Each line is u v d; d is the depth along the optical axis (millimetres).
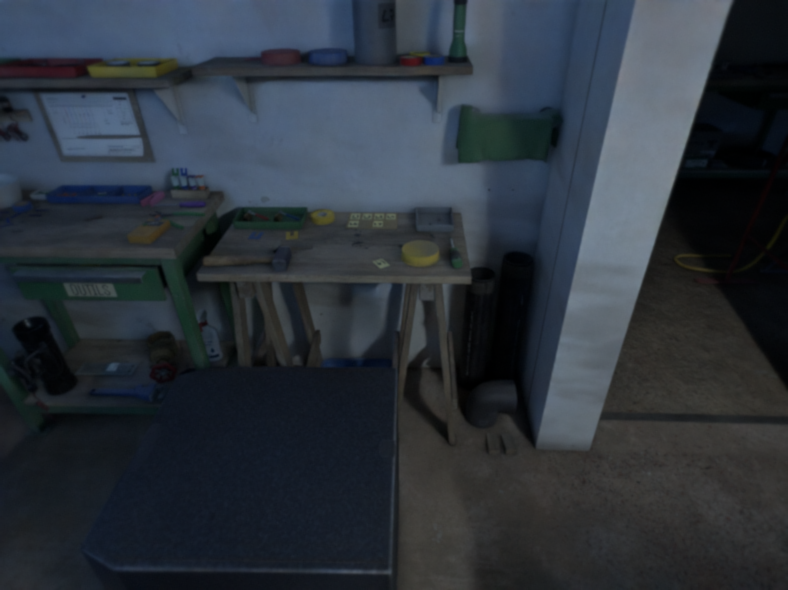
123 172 1805
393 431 1224
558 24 1489
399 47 1540
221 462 1153
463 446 1898
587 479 1772
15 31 1561
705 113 4115
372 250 1584
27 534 1631
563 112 1578
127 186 1786
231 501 1069
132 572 958
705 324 2516
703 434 1935
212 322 2176
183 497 1079
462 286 2020
